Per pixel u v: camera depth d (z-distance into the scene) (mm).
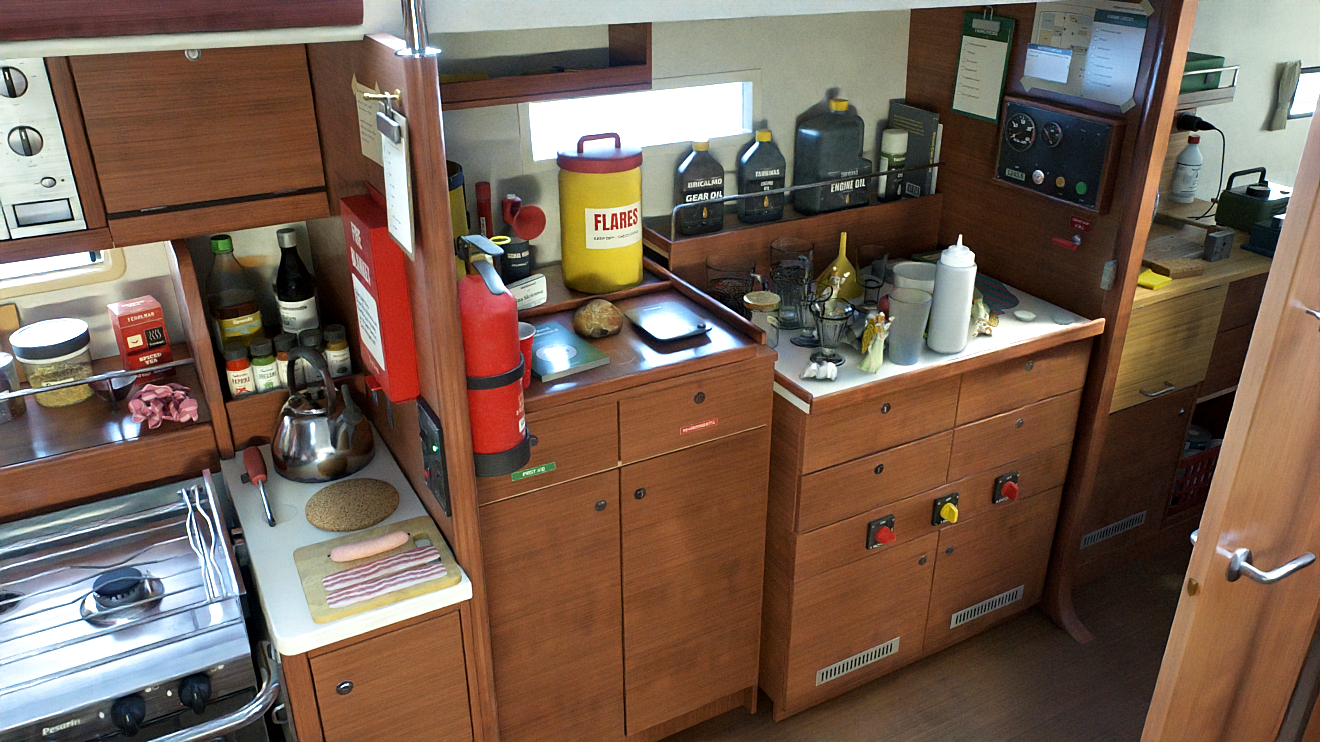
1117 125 2211
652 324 2087
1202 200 3181
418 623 1522
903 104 2743
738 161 2622
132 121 1660
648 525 2035
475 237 1453
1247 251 2753
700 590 2180
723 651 2292
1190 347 2640
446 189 1305
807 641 2297
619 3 1556
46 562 1630
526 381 1860
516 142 2325
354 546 1530
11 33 1178
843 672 2405
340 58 1541
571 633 2046
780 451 2128
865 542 2262
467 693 1619
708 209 2484
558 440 1848
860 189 2625
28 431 1766
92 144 1645
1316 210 1077
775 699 2383
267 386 1868
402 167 1293
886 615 2405
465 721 1639
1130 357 2526
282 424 1748
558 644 2040
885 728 2389
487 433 1538
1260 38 3346
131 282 2023
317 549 1563
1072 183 2337
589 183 2169
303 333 1886
